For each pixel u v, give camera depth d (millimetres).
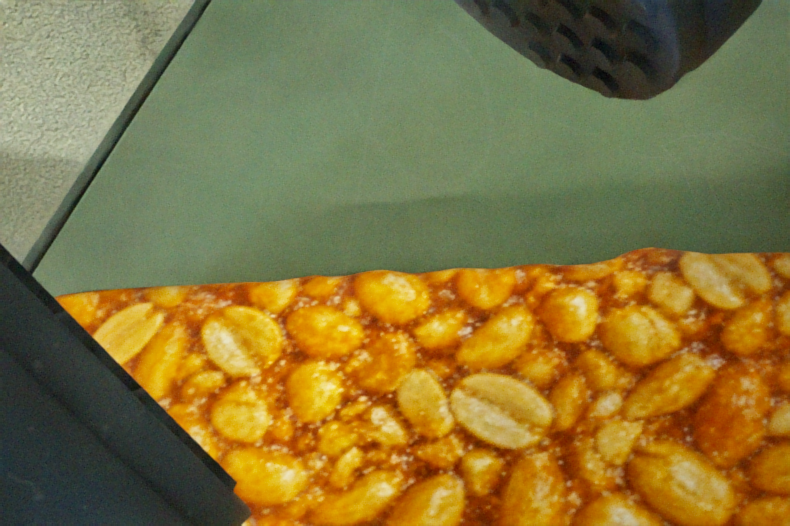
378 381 147
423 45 198
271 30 210
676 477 130
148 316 162
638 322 142
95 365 86
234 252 185
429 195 181
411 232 178
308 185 188
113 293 167
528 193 176
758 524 125
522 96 186
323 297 156
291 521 140
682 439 132
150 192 196
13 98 579
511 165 180
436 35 199
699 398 135
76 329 88
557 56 124
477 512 134
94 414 87
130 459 90
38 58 546
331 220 183
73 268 192
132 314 163
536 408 140
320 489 141
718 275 142
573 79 123
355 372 149
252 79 204
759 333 137
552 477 134
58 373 85
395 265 175
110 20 505
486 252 172
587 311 145
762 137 170
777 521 124
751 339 137
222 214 190
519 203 175
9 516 86
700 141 173
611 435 135
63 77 549
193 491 94
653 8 103
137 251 190
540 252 170
